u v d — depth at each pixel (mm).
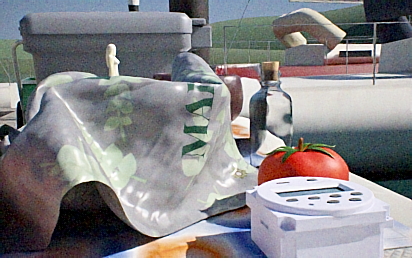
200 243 251
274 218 210
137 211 263
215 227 276
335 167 276
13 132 318
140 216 263
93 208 285
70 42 1220
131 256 236
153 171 272
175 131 277
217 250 241
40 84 326
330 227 207
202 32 1330
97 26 1225
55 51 1221
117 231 273
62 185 197
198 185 311
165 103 273
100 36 1233
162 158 275
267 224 227
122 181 265
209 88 282
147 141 275
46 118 220
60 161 203
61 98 269
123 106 273
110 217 299
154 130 276
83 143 216
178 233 267
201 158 285
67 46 1219
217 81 297
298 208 209
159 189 272
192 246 248
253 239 250
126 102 273
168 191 274
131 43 1251
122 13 1251
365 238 214
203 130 283
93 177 199
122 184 264
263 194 231
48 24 1200
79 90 272
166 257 233
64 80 339
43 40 1206
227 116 328
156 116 274
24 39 1207
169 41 1271
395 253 234
